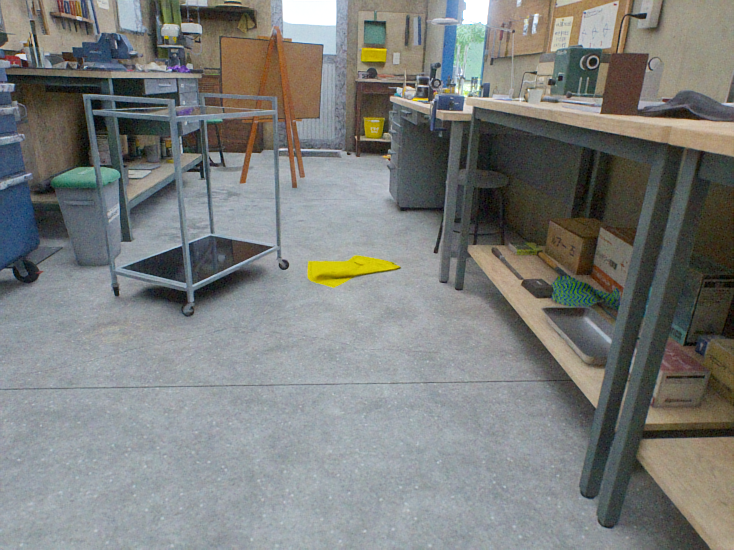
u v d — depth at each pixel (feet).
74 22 10.720
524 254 6.917
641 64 3.401
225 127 19.291
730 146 2.297
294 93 14.090
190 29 14.418
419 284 7.569
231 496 3.648
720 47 5.017
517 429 4.467
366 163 18.224
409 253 8.910
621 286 5.488
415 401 4.805
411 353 5.647
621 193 6.684
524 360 5.589
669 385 3.647
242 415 4.518
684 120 3.230
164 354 5.446
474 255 6.845
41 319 6.103
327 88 20.232
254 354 5.511
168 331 5.931
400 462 4.031
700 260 4.726
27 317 6.139
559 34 8.355
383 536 3.373
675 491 2.941
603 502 3.477
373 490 3.747
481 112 6.274
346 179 15.214
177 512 3.499
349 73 19.895
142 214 10.717
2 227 6.256
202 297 6.862
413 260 8.570
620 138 3.323
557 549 3.325
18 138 6.390
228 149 19.550
